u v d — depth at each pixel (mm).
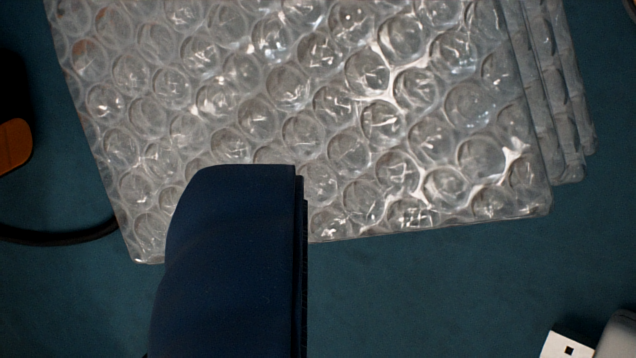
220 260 172
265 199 186
